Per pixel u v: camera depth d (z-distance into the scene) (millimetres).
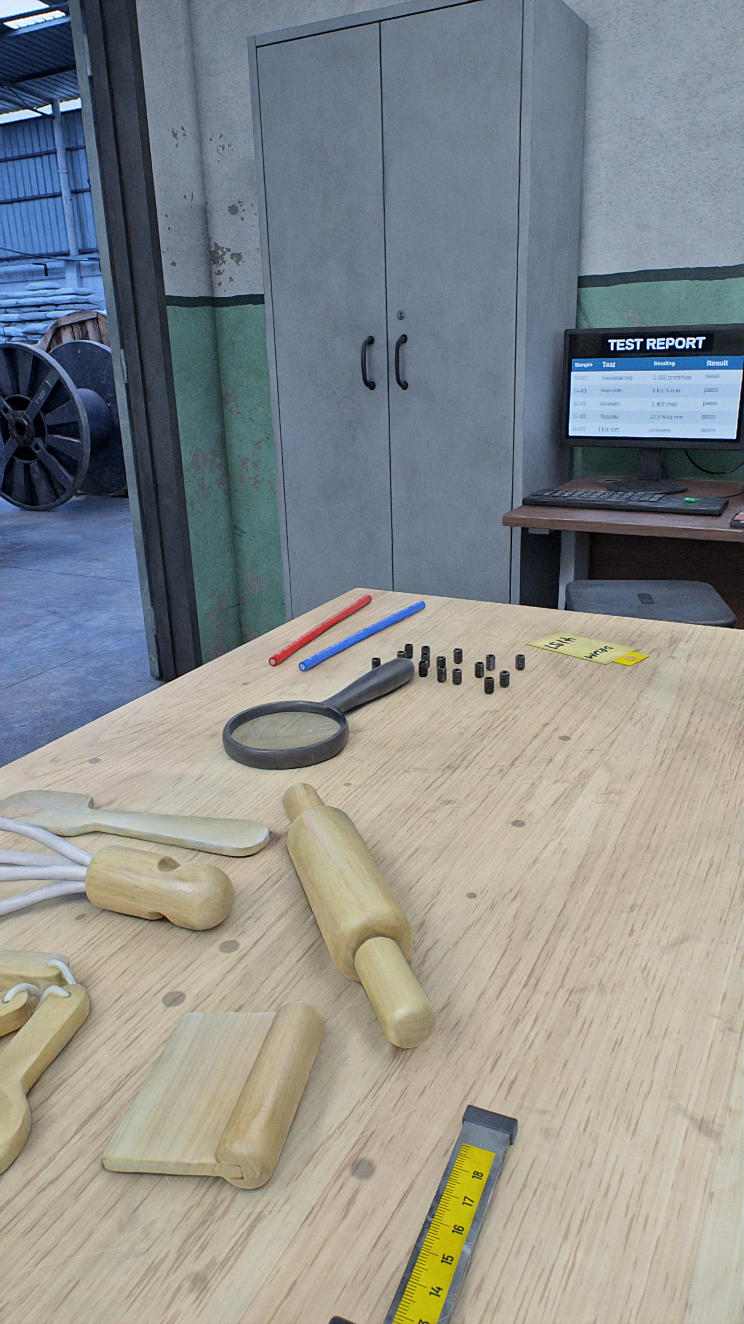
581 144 2252
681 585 1723
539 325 2159
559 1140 305
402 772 564
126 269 2695
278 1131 294
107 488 7056
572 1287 258
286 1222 280
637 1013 360
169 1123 306
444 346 2188
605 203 2289
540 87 1961
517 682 702
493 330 2120
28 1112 313
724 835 483
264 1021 346
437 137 2044
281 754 568
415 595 945
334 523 2493
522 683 700
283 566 2620
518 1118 314
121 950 408
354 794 539
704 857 464
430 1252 264
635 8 2129
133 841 497
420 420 2278
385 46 2035
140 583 3076
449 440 2258
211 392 2968
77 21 2523
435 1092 326
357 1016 364
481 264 2086
